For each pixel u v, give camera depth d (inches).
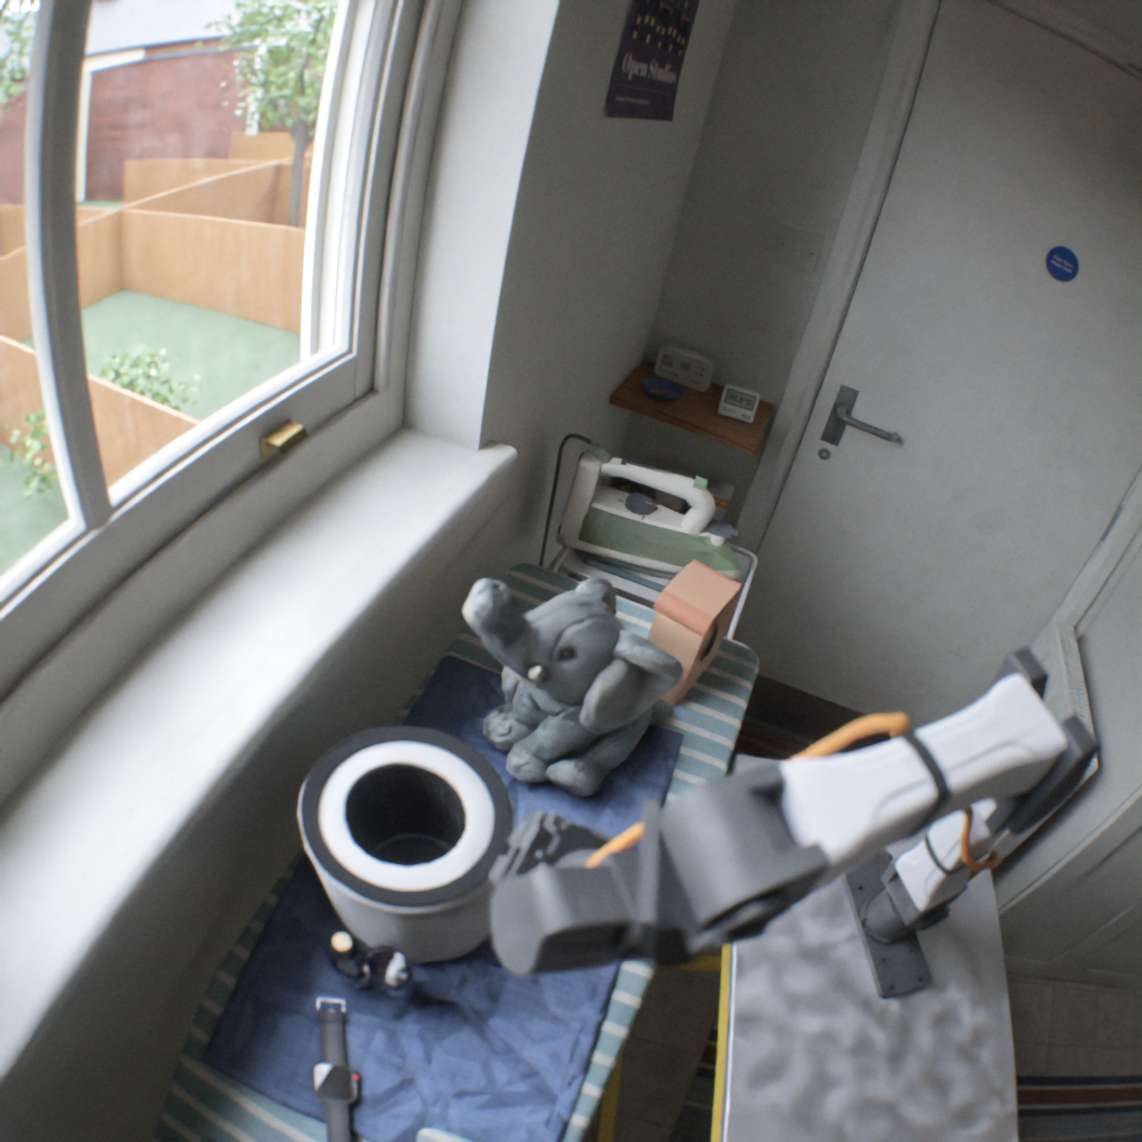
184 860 19.27
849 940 27.13
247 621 23.01
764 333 56.41
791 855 12.53
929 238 47.09
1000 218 43.86
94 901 13.46
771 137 46.75
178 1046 19.56
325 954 21.44
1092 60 32.63
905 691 71.58
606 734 29.20
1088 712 48.54
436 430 34.19
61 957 11.64
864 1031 23.46
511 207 26.62
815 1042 22.97
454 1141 16.86
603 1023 21.92
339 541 27.25
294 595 24.52
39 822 14.40
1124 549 53.45
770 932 27.11
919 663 69.06
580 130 28.76
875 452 58.80
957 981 25.57
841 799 13.46
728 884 12.26
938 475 57.79
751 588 70.92
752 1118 19.97
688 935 13.11
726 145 48.26
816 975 25.59
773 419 60.44
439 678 33.12
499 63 22.91
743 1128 19.58
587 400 49.24
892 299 51.02
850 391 56.47
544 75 23.12
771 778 13.84
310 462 27.93
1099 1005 53.64
